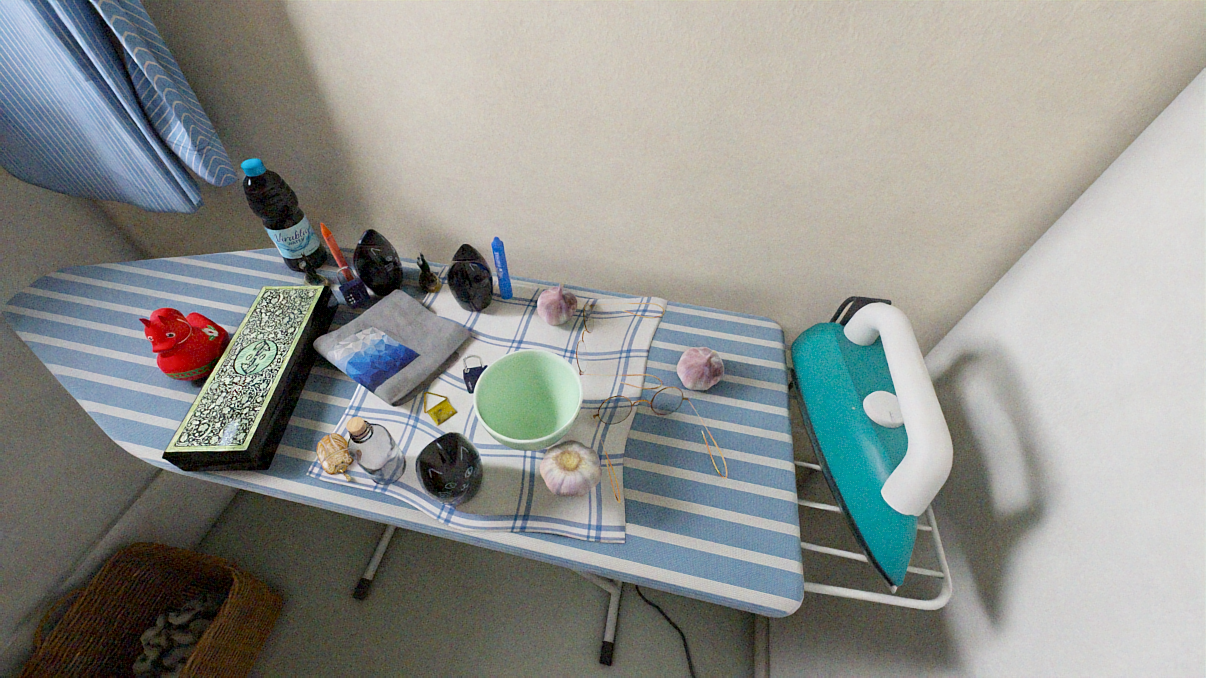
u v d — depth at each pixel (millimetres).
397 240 777
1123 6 368
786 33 434
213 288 672
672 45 464
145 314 638
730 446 525
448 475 423
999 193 495
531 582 1220
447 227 727
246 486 494
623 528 464
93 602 996
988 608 491
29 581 920
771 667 1034
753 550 454
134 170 665
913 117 461
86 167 695
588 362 597
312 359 586
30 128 650
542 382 528
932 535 486
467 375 536
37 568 929
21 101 623
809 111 479
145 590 1102
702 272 672
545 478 438
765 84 470
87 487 988
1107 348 419
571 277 744
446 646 1127
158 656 1017
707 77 478
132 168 662
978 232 532
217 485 1290
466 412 547
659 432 535
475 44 509
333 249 638
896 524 438
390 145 636
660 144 544
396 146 635
